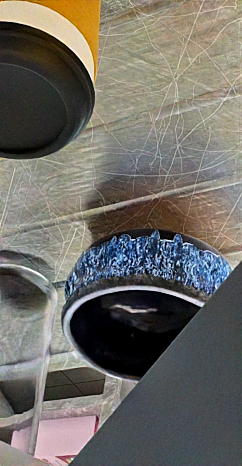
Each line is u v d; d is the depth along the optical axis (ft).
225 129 1.454
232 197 1.593
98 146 1.526
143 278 1.482
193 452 0.177
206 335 0.199
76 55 0.987
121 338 1.798
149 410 0.201
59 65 0.969
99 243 1.588
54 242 1.776
